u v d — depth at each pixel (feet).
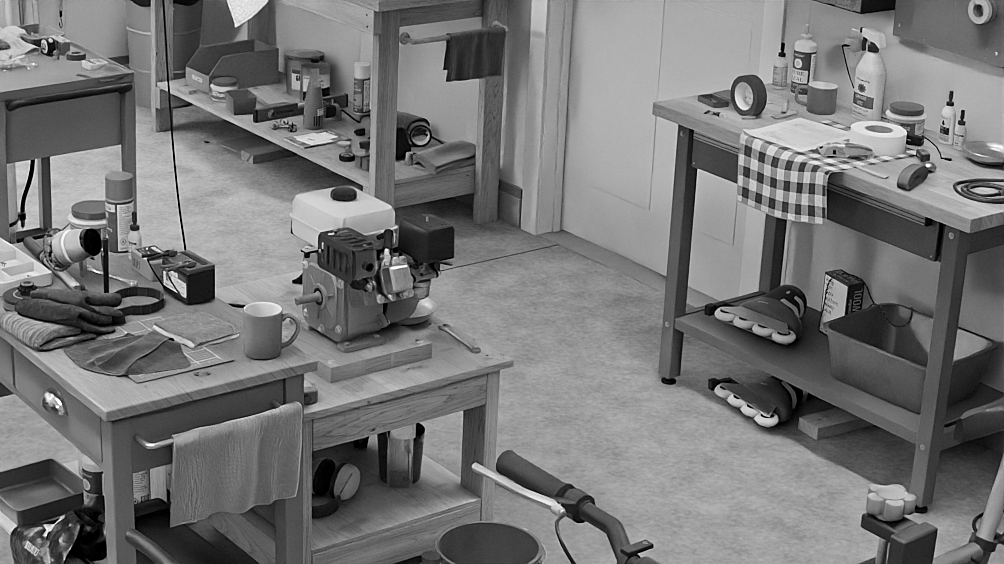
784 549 16.036
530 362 19.549
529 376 19.215
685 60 21.026
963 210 15.673
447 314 20.670
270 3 27.214
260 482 12.524
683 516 16.529
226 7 28.243
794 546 16.092
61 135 18.170
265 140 26.352
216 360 12.509
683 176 18.394
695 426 18.279
